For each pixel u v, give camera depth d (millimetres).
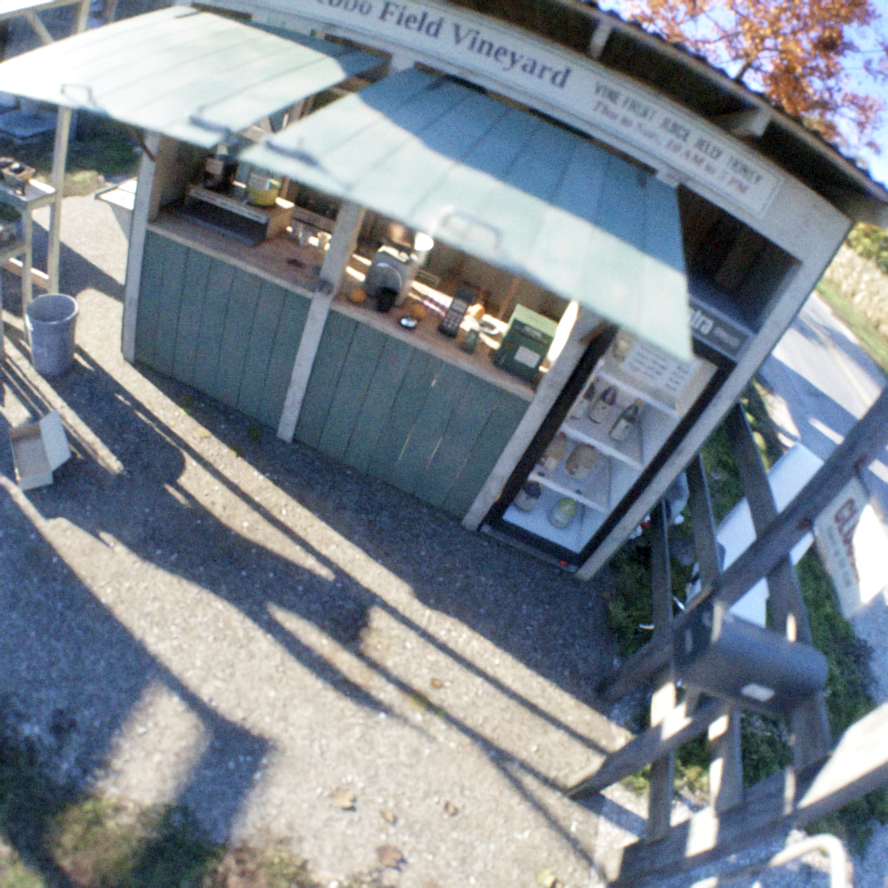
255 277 2642
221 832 1615
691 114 1779
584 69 1784
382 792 1943
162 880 1399
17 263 2881
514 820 2009
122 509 2423
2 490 2196
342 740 2052
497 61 1845
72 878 1265
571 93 1849
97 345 3125
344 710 2152
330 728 2073
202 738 1847
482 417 2769
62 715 1668
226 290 2722
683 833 1644
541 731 2371
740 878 1327
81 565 2137
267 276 2611
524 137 1729
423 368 2701
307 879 1594
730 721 1739
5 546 2022
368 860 1720
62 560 2111
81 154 5101
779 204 1858
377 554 2811
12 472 2285
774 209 1875
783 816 1278
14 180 2378
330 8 1840
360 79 3450
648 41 1471
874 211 1583
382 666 2366
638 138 1878
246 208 2994
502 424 2761
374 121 1475
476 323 2898
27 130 5254
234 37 1714
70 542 2186
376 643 2441
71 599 2010
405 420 2889
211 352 2958
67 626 1922
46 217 3965
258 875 1535
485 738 2263
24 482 2225
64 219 4032
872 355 15791
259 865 1572
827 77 10346
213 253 2606
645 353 2332
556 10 1698
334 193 1176
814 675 1405
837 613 3835
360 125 1432
